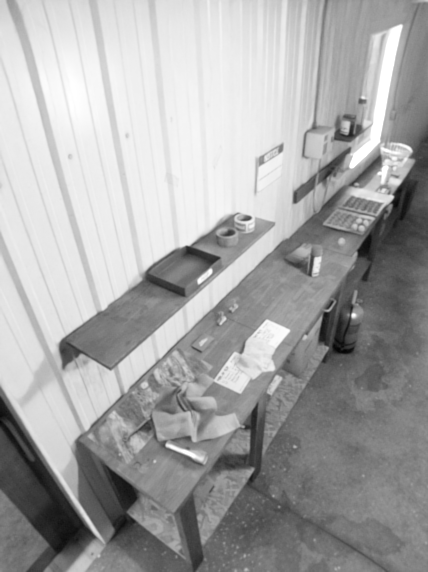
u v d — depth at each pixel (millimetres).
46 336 1222
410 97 4822
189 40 1323
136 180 1347
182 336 1980
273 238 2504
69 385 1383
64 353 1337
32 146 990
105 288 1398
